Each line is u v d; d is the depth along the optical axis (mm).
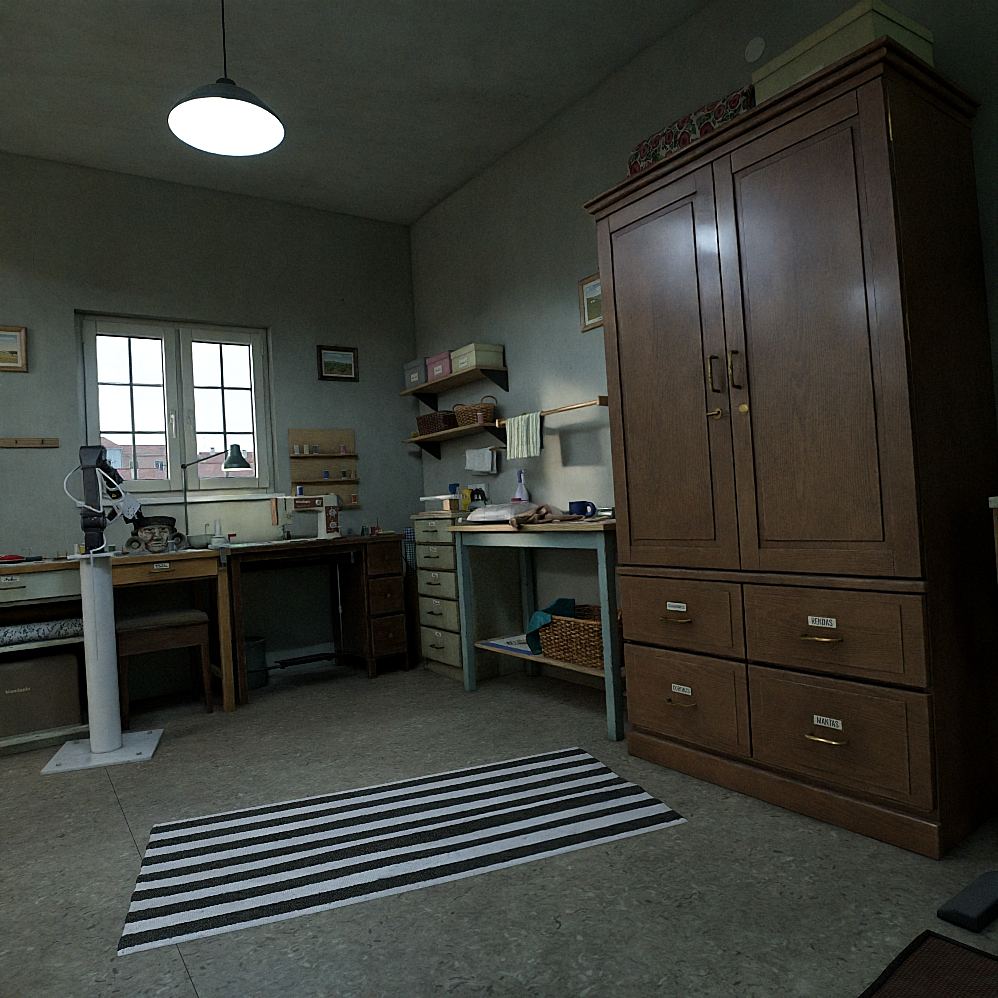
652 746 2330
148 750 2717
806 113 1804
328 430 4221
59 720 2891
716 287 2053
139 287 3671
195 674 3485
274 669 3979
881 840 1708
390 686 3573
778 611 1925
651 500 2299
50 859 1866
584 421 3301
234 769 2498
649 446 2297
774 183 1885
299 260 4179
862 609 1731
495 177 3805
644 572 2323
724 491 2060
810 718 1856
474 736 2720
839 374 1761
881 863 1611
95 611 2720
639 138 2945
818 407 1811
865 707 1732
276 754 2636
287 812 2103
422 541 3805
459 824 1943
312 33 2675
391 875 1702
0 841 1987
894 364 1647
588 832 1867
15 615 2974
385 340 4479
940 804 1621
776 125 1869
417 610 4133
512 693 3307
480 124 3417
